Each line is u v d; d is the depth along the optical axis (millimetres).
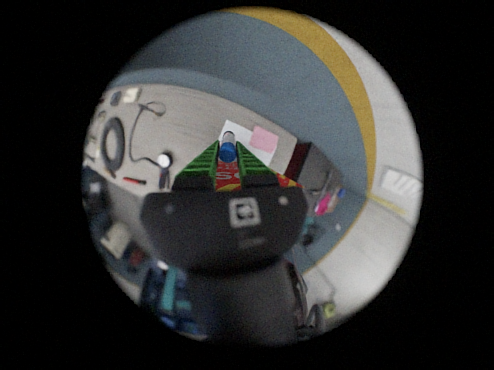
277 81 157
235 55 99
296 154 556
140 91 138
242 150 118
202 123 324
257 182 77
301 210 59
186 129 311
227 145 113
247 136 400
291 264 200
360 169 339
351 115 128
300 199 66
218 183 152
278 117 345
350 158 324
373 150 156
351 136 195
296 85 146
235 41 61
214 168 87
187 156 352
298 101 200
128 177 256
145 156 275
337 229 1216
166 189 363
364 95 57
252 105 319
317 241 1437
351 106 106
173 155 328
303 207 61
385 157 122
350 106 108
